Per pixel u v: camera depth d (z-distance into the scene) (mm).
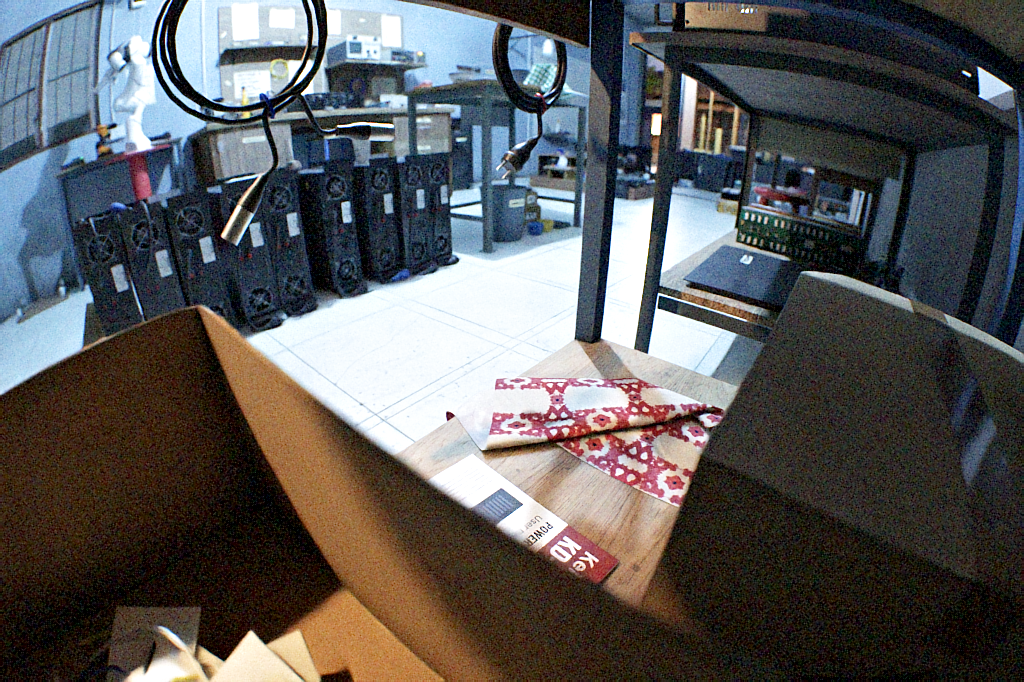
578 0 492
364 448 117
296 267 1429
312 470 164
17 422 134
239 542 263
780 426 171
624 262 1989
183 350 215
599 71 561
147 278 1005
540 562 83
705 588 178
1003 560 81
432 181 1745
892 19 262
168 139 2090
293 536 274
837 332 265
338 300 1556
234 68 2491
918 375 212
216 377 238
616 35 526
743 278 889
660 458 513
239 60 2489
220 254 1322
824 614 134
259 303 1350
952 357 235
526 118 5286
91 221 782
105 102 1830
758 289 827
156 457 215
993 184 340
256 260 1283
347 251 1566
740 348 1229
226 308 1239
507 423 573
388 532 132
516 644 108
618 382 657
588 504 454
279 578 242
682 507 172
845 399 190
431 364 1137
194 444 236
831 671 137
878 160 1083
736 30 546
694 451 522
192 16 2024
